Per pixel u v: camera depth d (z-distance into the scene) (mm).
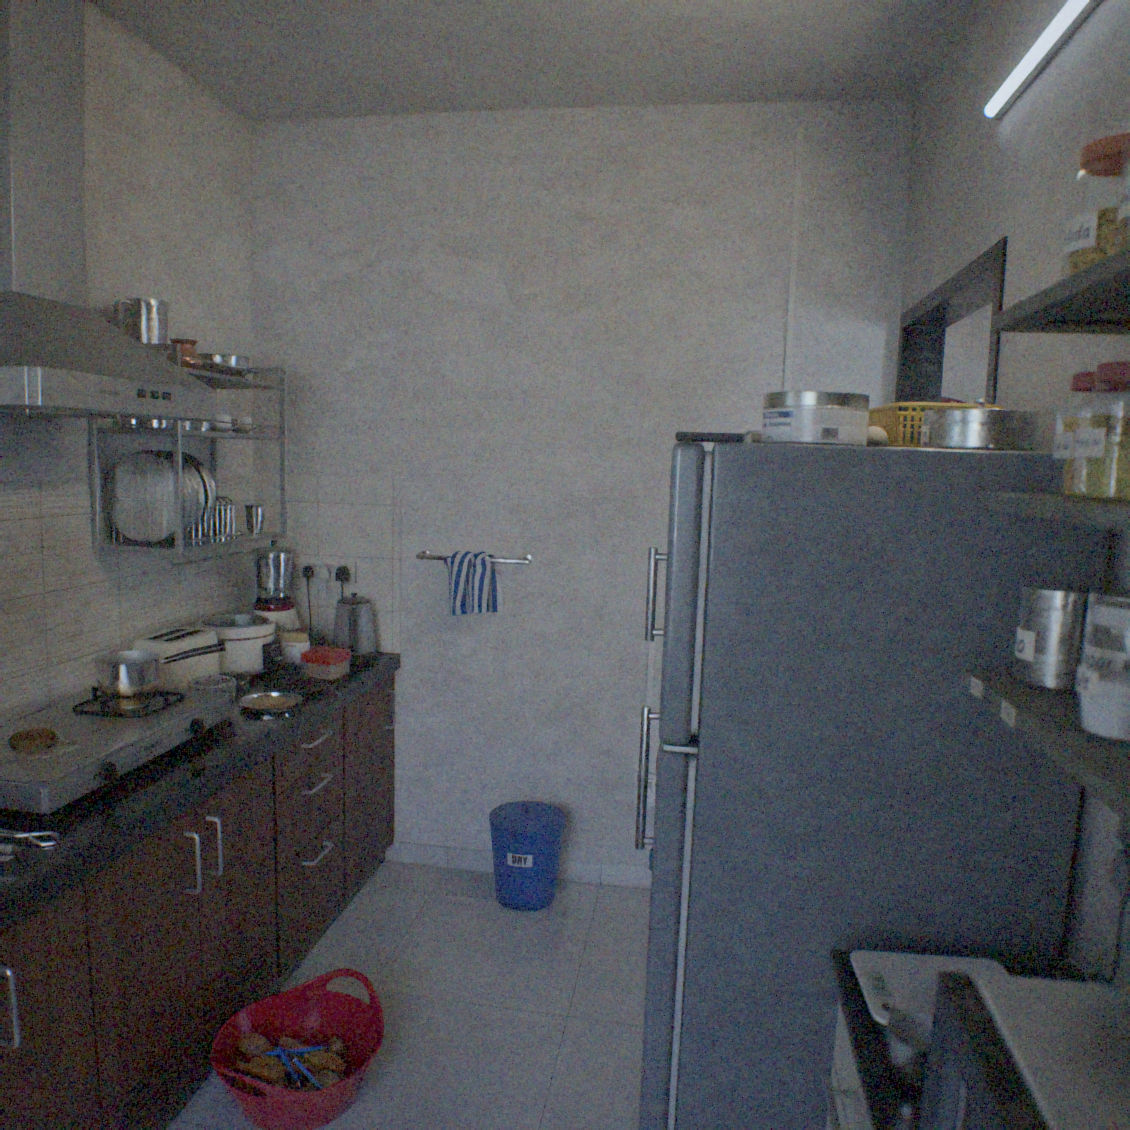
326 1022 2251
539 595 3122
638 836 1961
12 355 1593
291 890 2463
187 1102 2025
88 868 1570
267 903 2321
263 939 2306
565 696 3151
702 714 1353
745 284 2881
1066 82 1506
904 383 2760
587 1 2209
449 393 3091
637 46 2448
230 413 3070
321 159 3068
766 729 1338
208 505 2495
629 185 2905
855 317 2835
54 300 1874
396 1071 2173
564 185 2940
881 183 2773
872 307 2823
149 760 2025
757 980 1388
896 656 1293
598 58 2532
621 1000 2503
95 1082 1635
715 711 1348
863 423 1354
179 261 2716
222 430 2686
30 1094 1462
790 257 2837
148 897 1792
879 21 2246
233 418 2726
